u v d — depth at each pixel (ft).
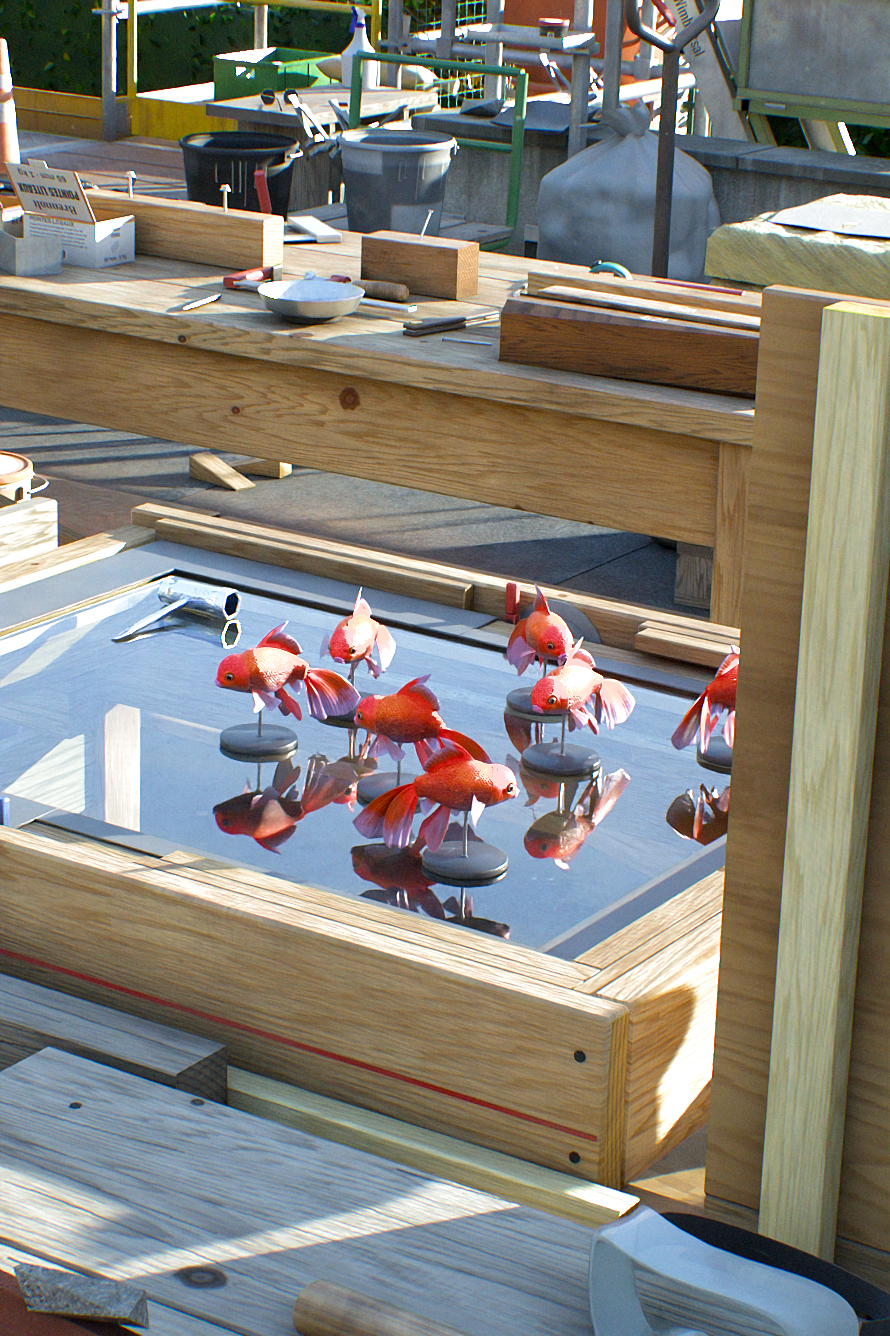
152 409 14.406
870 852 5.801
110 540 9.723
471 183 28.456
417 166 24.566
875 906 5.823
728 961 6.036
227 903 6.812
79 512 21.172
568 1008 6.348
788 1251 5.821
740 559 12.780
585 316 13.103
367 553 9.496
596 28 33.503
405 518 21.418
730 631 8.847
